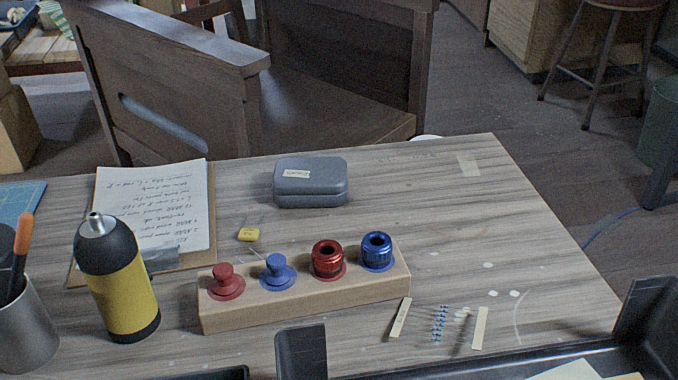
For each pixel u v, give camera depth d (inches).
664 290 13.28
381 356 14.33
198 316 15.56
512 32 91.41
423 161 21.82
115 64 49.43
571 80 92.73
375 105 59.60
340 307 15.55
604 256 58.08
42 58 76.53
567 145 76.14
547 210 19.13
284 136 54.61
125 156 59.46
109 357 14.48
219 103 39.66
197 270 17.07
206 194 19.94
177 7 88.56
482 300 15.83
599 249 58.97
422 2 50.32
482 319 14.61
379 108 59.02
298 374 12.88
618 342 14.22
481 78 94.32
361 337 14.85
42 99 91.19
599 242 59.87
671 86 70.96
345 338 14.83
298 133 55.04
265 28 67.82
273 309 14.94
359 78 61.38
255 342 14.78
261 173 21.36
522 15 87.29
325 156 20.30
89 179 21.27
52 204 20.00
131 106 52.60
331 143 53.34
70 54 77.46
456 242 17.88
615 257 57.92
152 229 18.43
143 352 14.59
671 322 13.29
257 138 39.57
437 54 103.26
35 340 13.80
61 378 13.99
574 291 16.04
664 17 88.14
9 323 13.05
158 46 41.22
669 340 13.41
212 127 42.75
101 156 76.29
